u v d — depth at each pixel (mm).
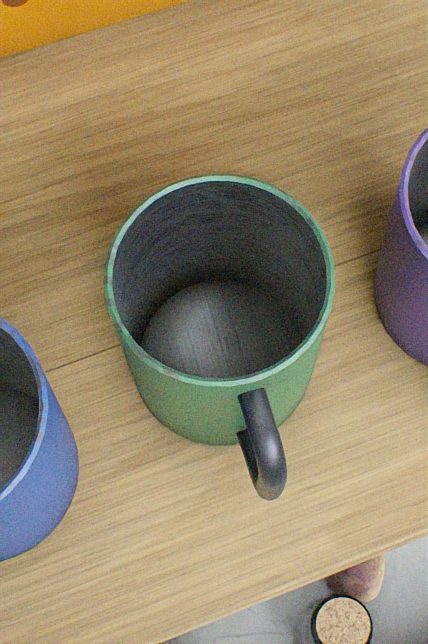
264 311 468
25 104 514
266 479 374
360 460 449
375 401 458
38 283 481
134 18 530
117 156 503
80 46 525
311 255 398
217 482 447
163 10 531
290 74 516
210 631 850
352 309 473
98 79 518
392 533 438
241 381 363
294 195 493
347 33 524
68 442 415
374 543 437
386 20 526
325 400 458
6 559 435
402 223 387
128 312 424
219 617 438
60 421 395
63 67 521
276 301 470
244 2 532
